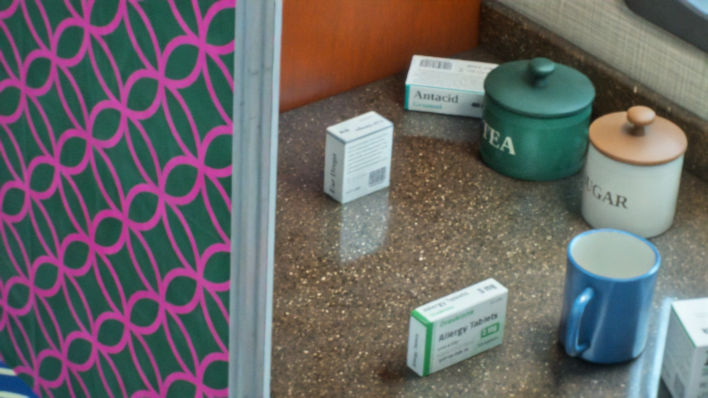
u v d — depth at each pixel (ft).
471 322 5.895
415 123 7.107
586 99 6.753
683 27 6.769
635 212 6.483
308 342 5.995
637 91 6.999
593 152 6.484
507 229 6.561
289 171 6.799
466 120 7.141
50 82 5.622
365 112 7.155
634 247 6.002
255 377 5.189
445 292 6.246
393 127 7.076
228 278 5.186
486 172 6.853
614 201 6.482
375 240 6.471
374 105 7.200
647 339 6.085
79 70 5.467
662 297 6.276
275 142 4.838
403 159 6.898
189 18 4.941
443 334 5.841
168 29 5.034
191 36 4.959
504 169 6.826
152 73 5.164
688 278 6.371
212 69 4.931
